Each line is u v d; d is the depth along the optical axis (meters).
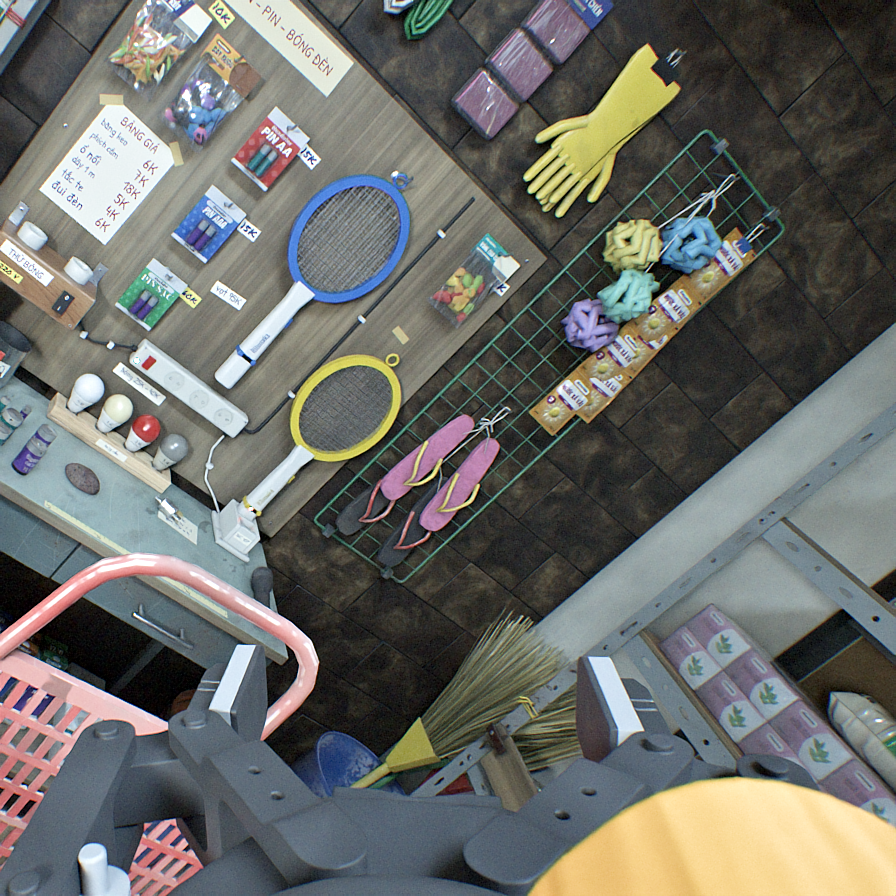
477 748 1.699
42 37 1.473
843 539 1.756
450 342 1.808
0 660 0.499
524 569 2.159
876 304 1.899
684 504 2.102
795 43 1.612
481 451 1.903
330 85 1.538
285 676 2.246
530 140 1.646
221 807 0.167
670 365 1.919
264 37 1.489
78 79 1.490
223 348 1.760
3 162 1.564
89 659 2.149
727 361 1.930
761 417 2.012
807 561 1.393
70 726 1.912
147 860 0.595
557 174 1.641
